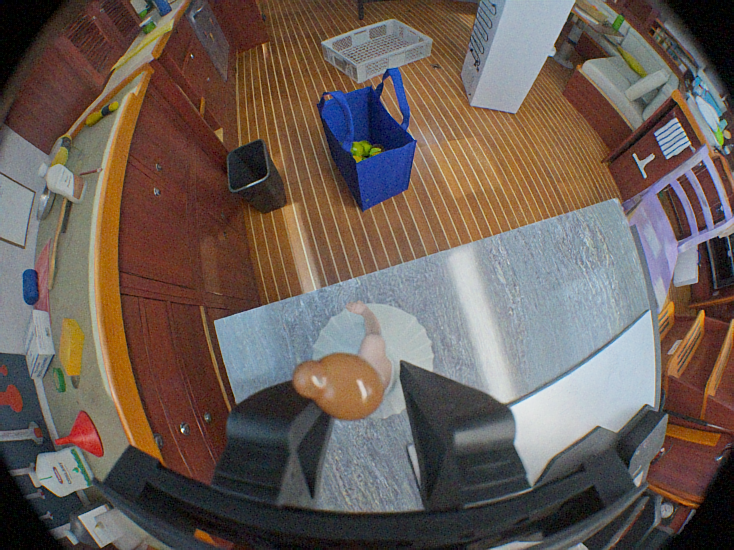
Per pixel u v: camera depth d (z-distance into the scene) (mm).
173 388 455
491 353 263
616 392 231
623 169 1070
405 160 958
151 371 410
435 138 1273
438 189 1222
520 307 270
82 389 286
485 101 1232
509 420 61
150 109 529
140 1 478
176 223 654
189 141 791
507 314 269
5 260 204
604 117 1107
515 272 276
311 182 1258
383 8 1565
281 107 1362
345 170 1123
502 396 254
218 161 1051
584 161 1226
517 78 994
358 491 243
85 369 293
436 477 80
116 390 269
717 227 322
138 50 420
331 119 1013
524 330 265
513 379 257
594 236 278
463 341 267
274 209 1230
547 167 1224
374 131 1178
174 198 661
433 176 1235
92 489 234
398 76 697
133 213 463
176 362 501
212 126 965
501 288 274
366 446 253
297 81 1399
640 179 947
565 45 1229
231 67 1247
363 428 257
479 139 1264
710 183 529
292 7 1655
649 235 670
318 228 1217
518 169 1227
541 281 273
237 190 945
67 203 344
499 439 59
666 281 630
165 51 487
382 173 983
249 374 272
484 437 59
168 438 367
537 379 254
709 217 371
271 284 1184
